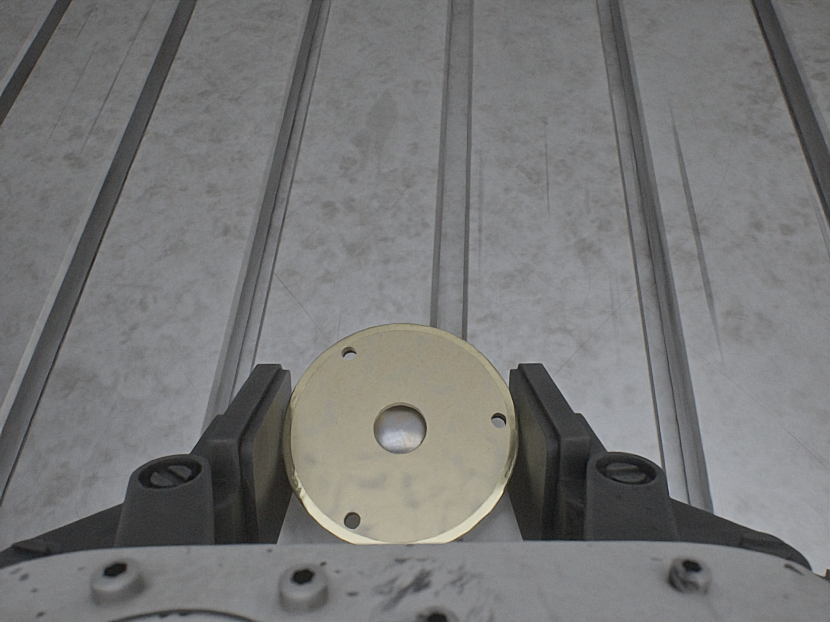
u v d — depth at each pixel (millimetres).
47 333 184
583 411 157
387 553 65
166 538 78
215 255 190
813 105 207
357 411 128
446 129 227
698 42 225
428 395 129
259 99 225
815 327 164
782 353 161
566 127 207
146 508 84
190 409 164
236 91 228
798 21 227
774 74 214
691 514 93
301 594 53
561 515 101
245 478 103
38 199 207
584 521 88
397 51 233
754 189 189
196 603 56
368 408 128
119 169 220
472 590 58
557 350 166
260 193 202
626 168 212
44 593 58
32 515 153
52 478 157
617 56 241
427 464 122
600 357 164
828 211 198
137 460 158
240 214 197
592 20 235
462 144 223
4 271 192
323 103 221
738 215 184
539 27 235
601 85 216
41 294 187
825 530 139
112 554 65
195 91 229
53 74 240
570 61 224
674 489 157
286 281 183
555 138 205
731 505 143
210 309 180
